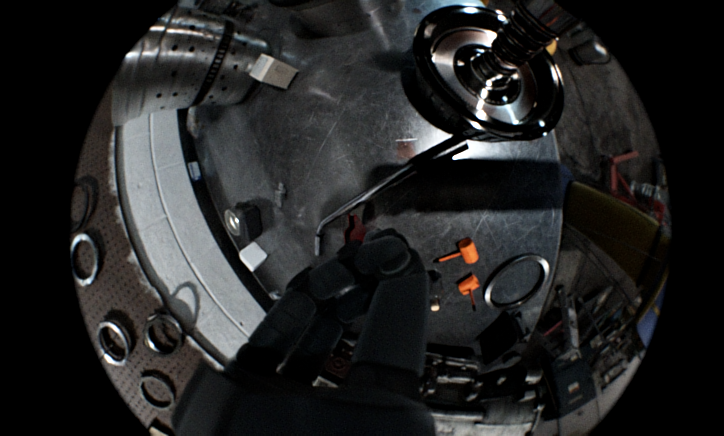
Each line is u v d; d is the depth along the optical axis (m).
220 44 0.087
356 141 0.290
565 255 0.931
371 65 0.212
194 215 0.424
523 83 0.116
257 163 0.368
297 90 0.261
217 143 0.376
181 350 0.208
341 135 0.291
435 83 0.148
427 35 0.104
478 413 0.236
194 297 0.353
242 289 0.557
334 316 0.108
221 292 0.465
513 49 0.054
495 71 0.105
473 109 0.140
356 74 0.226
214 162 0.415
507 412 0.188
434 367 0.403
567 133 0.546
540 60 0.064
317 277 0.099
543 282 0.276
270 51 0.206
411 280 0.075
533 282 0.303
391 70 0.210
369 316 0.065
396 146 0.277
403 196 0.315
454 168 0.265
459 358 0.425
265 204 0.420
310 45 0.201
